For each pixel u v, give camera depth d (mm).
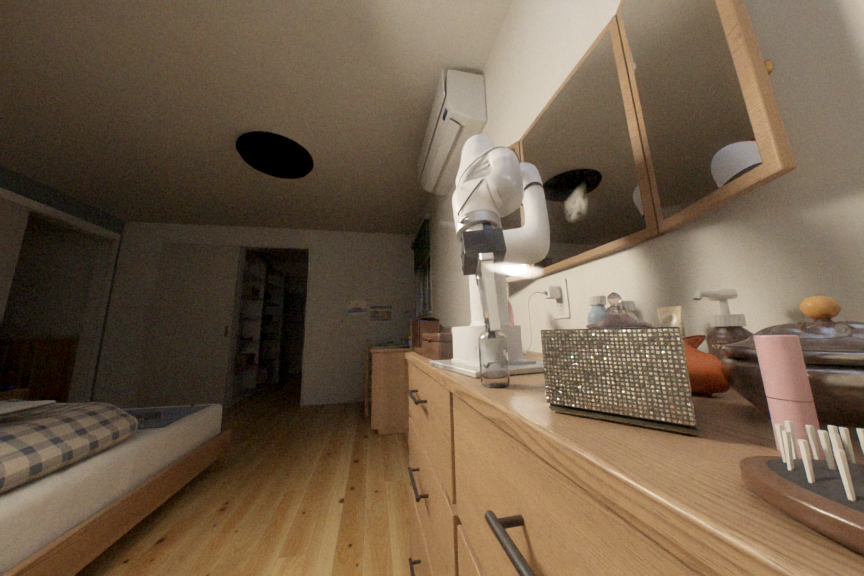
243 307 4183
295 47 1323
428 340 794
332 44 1314
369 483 1545
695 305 480
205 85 1510
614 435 187
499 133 1258
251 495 1442
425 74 1483
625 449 165
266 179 2459
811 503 91
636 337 205
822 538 90
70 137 1856
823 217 338
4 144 1888
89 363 2851
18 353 2832
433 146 1696
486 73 1413
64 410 1045
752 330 405
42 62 1334
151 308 3150
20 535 730
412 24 1234
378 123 1831
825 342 178
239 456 1917
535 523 224
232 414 2961
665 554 124
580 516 176
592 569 165
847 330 179
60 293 3000
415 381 859
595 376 220
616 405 209
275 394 3944
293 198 2817
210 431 1640
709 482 127
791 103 364
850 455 108
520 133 1075
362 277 3691
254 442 2169
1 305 2108
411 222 3500
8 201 2132
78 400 2778
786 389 153
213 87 1524
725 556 95
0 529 689
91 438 968
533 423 217
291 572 965
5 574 683
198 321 3181
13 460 755
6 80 1416
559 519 196
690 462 146
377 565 991
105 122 1740
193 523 1226
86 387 2814
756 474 110
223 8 1148
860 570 77
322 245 3661
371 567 983
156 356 3040
